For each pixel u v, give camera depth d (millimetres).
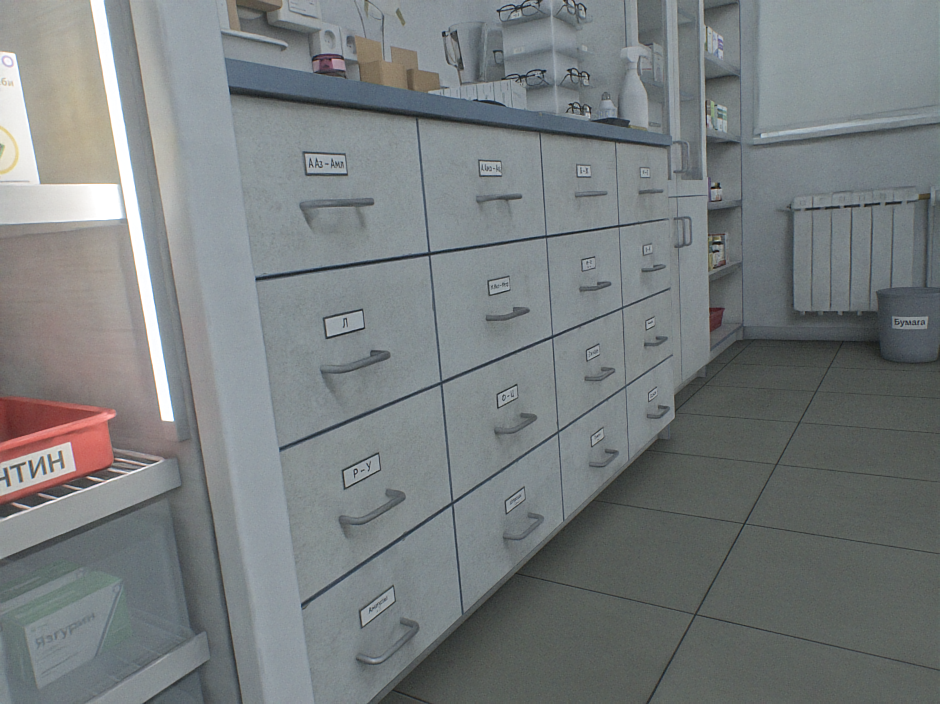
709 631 1194
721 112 3211
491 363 1235
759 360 3116
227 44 763
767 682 1057
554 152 1415
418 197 1043
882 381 2622
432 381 1088
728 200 3494
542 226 1381
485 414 1223
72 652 618
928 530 1476
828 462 1888
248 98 778
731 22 3328
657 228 1968
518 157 1292
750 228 3500
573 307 1515
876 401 2386
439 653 1195
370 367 965
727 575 1366
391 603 1017
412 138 1027
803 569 1365
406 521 1044
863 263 3169
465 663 1162
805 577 1336
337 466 916
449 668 1153
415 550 1065
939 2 2919
